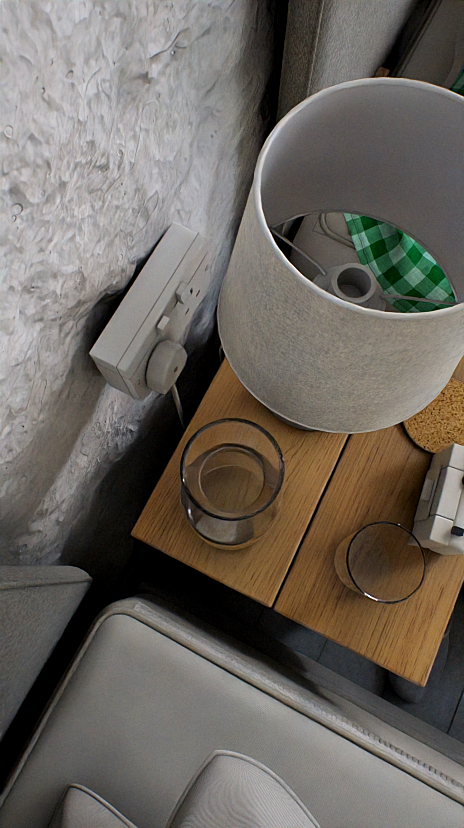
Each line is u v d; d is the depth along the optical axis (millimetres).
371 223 702
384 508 622
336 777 532
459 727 1078
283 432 646
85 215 388
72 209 368
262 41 517
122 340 459
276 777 398
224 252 733
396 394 397
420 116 374
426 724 982
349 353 345
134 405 706
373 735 559
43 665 600
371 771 536
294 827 362
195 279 511
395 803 528
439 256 494
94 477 703
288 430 647
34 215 317
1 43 243
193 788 386
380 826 521
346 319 316
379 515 620
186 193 511
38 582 459
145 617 581
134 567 1128
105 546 934
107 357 454
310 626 587
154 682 554
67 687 559
